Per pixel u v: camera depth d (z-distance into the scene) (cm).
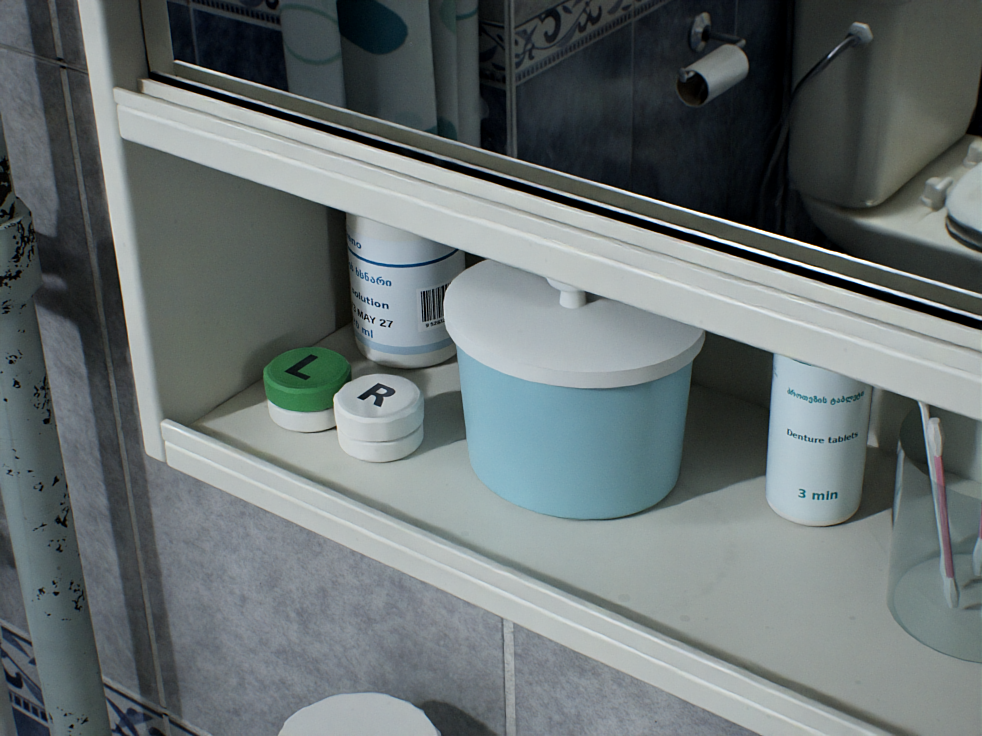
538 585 57.5
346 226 68.7
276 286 69.3
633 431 59.6
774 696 53.1
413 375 69.9
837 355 46.3
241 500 91.9
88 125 85.9
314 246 70.5
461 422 67.1
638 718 80.7
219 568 95.9
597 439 59.5
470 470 64.4
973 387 44.3
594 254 49.9
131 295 63.7
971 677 54.5
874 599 57.8
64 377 96.7
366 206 54.4
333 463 65.0
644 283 49.2
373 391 65.3
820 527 61.1
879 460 64.3
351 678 92.9
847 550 60.0
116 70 59.3
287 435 66.6
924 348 44.7
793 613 57.3
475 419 62.0
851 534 60.7
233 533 93.6
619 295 49.9
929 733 52.6
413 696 90.3
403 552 60.8
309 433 66.7
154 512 97.3
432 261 67.8
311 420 66.2
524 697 85.0
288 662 95.8
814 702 52.6
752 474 63.8
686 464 64.4
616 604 57.9
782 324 46.9
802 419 58.9
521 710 85.6
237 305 67.8
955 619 56.8
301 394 65.6
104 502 99.8
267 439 66.4
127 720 109.2
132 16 59.1
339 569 89.4
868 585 58.4
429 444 65.9
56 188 89.6
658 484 61.6
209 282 66.1
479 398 61.0
